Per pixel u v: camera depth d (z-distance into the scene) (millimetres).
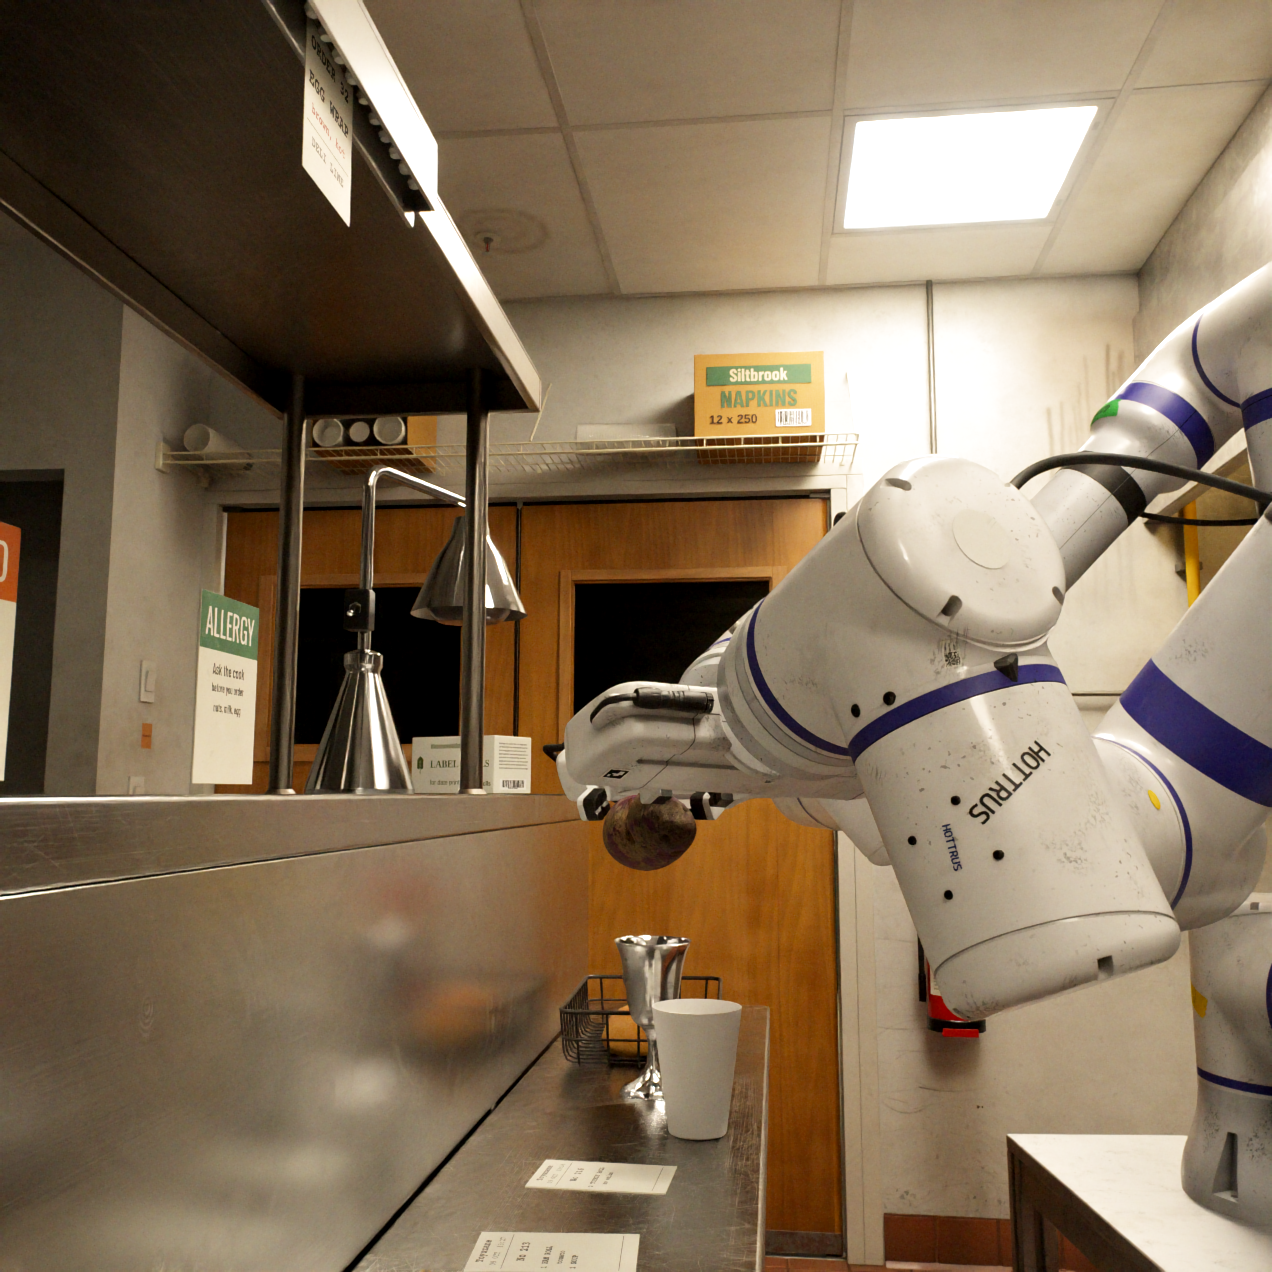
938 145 2888
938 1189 3324
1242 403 1122
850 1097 3368
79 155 934
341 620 8491
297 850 789
